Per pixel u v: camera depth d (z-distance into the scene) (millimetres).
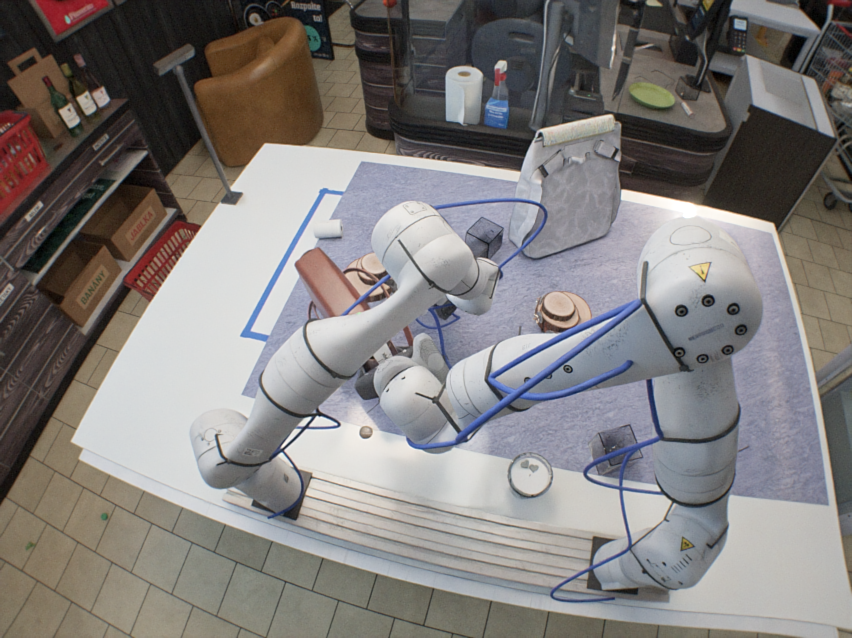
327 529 834
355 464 949
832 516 812
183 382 1066
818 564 758
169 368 1090
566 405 1014
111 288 2131
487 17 2787
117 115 1804
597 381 317
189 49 1044
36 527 1520
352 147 2898
